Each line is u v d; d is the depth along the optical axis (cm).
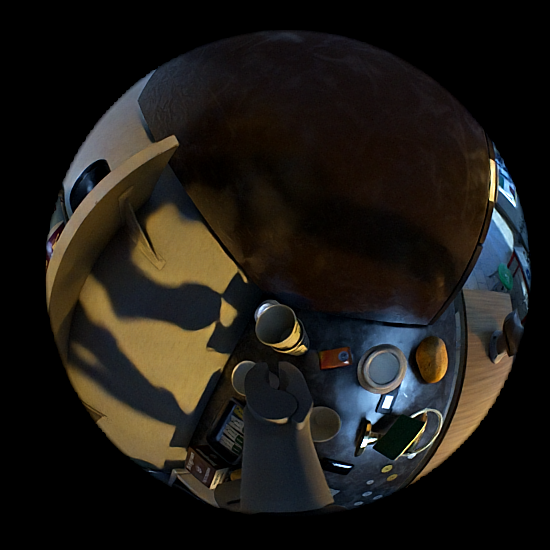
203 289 34.3
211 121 10.1
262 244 25.9
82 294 7.7
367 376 17.8
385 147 8.1
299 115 8.5
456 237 9.5
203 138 12.3
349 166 11.2
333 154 10.8
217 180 17.8
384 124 6.4
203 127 10.8
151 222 21.5
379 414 17.8
